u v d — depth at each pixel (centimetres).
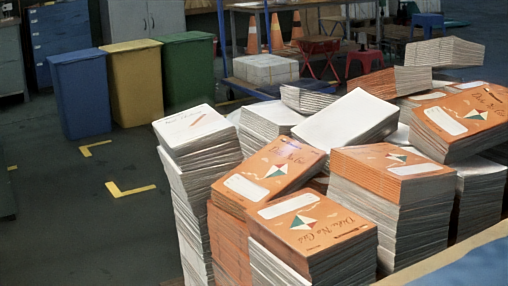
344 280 108.7
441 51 178.9
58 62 385.1
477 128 122.9
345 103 153.1
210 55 445.8
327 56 516.9
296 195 124.9
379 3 600.1
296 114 165.9
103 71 406.5
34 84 615.1
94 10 626.9
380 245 116.7
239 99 487.2
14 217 283.0
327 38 498.0
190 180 144.7
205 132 144.1
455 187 122.6
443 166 118.7
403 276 83.6
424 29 626.9
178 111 447.1
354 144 140.2
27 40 596.7
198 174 144.8
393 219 111.0
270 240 114.3
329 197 130.1
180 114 161.4
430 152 130.2
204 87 452.0
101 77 407.1
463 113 129.9
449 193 116.5
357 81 182.3
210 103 459.3
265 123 160.5
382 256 117.1
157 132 156.8
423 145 132.8
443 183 114.8
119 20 599.4
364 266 110.3
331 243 104.2
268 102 255.1
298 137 148.3
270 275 117.9
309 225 111.7
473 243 90.5
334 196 128.7
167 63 435.4
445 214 117.5
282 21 753.8
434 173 113.6
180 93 442.9
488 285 78.0
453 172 115.6
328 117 150.4
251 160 141.8
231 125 144.5
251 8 498.9
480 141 124.9
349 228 108.6
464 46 177.3
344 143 138.2
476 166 128.0
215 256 149.3
